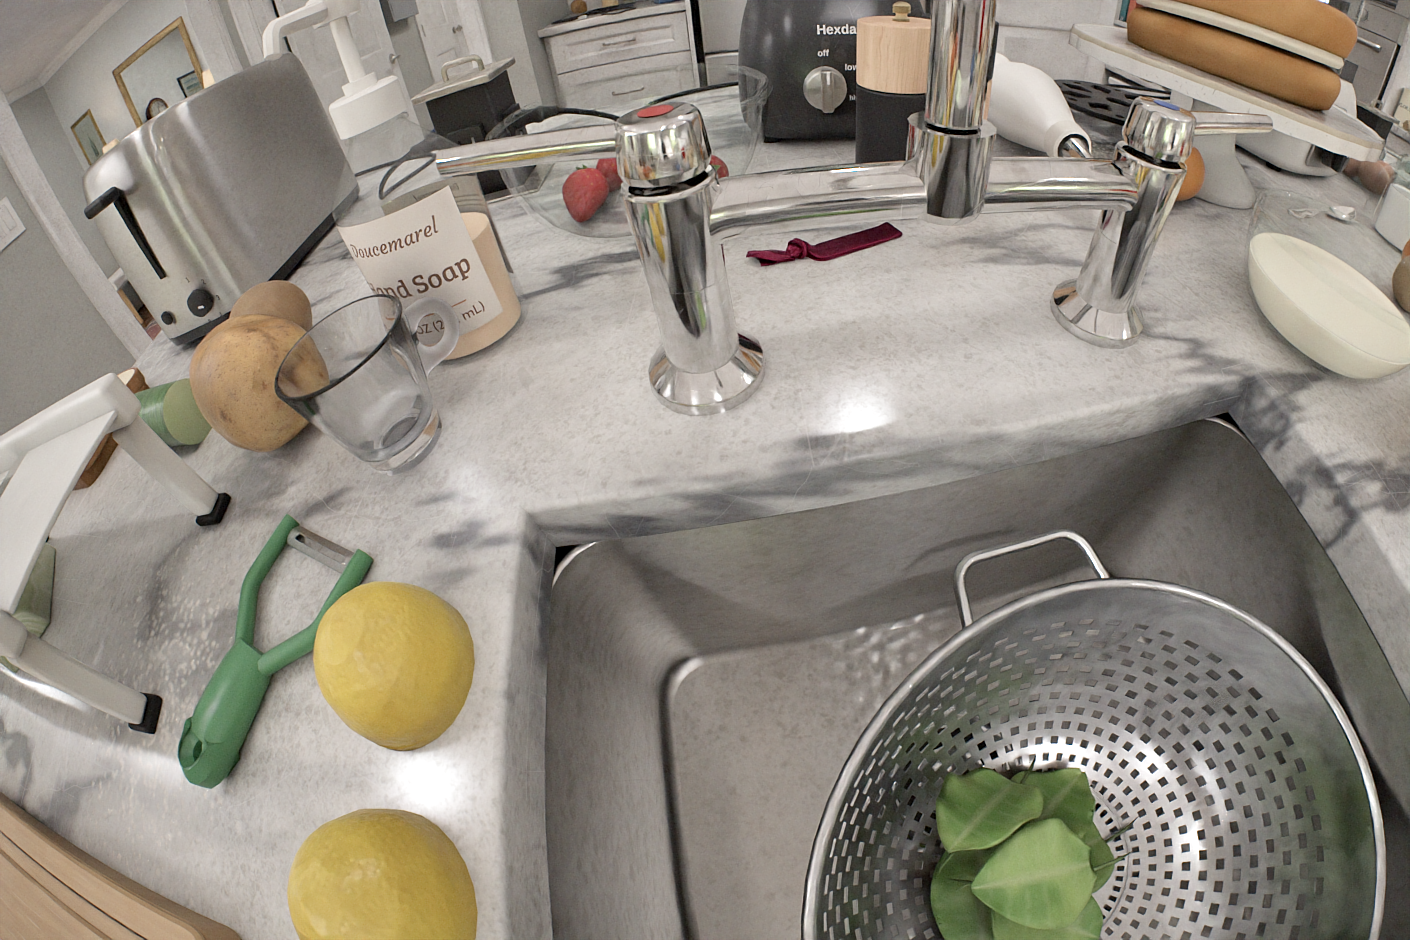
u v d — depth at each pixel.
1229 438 0.237
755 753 0.292
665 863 0.219
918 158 0.165
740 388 0.208
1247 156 0.468
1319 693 0.163
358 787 0.101
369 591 0.119
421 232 0.184
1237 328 0.240
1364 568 0.150
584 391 0.219
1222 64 0.265
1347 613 0.159
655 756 0.264
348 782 0.101
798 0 0.335
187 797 0.076
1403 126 1.155
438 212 0.185
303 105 0.334
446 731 0.119
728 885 0.232
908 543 0.262
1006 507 0.257
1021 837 0.196
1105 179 0.179
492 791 0.109
